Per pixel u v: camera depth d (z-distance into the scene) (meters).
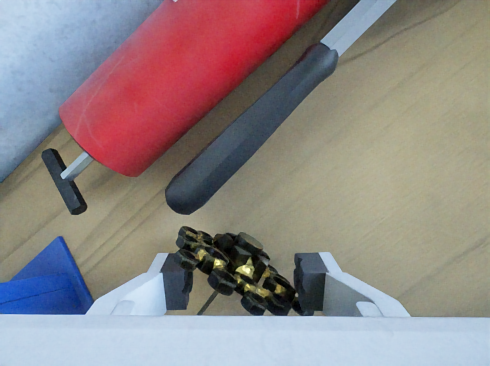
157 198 0.176
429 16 0.144
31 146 0.227
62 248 0.188
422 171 0.134
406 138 0.138
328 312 0.102
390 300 0.083
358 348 0.059
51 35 0.173
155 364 0.057
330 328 0.064
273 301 0.099
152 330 0.065
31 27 0.163
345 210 0.141
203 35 0.124
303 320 0.068
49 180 0.207
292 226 0.148
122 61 0.130
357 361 0.056
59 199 0.201
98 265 0.181
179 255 0.097
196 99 0.139
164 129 0.142
